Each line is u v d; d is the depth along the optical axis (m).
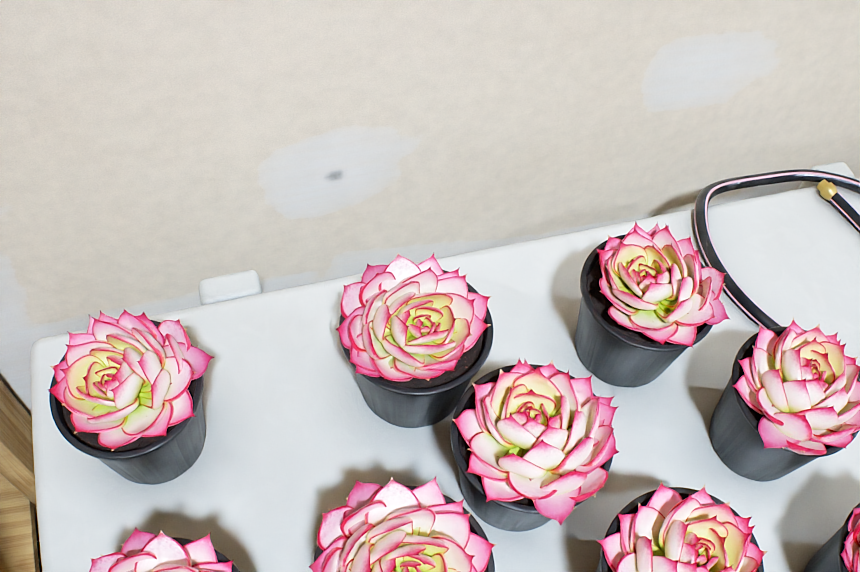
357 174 0.792
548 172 0.880
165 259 0.810
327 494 0.621
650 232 0.672
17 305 0.794
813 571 0.571
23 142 0.626
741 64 0.816
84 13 0.548
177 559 0.481
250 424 0.652
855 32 0.820
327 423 0.658
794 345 0.604
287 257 0.870
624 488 0.640
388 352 0.578
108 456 0.525
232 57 0.628
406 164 0.802
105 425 0.533
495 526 0.608
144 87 0.624
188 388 0.574
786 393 0.570
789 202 0.847
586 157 0.877
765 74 0.841
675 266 0.627
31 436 0.939
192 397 0.570
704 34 0.762
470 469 0.533
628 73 0.781
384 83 0.702
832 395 0.560
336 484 0.627
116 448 0.541
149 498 0.606
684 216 0.821
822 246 0.812
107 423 0.536
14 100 0.588
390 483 0.513
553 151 0.852
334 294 0.734
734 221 0.823
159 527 0.593
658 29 0.740
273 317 0.715
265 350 0.694
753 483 0.648
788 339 0.596
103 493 0.604
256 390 0.671
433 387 0.577
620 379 0.679
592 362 0.684
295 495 0.619
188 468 0.619
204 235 0.799
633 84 0.797
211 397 0.663
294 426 0.654
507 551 0.603
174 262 0.819
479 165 0.836
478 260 0.768
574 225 0.984
